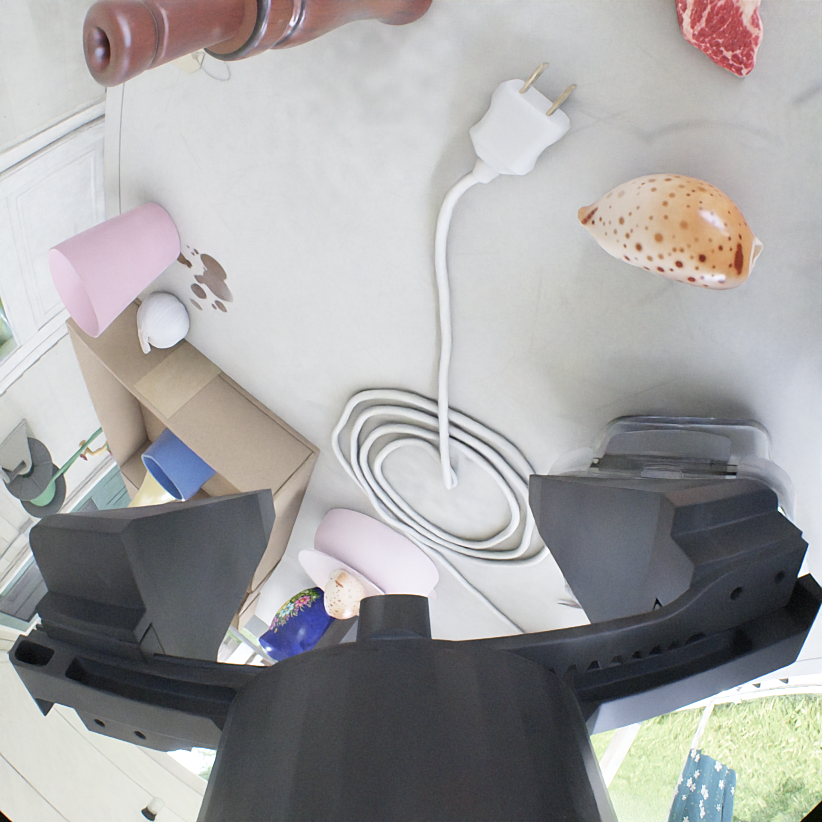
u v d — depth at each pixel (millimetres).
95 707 71
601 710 69
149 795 2679
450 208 218
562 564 133
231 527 128
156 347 447
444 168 214
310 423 425
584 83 156
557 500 135
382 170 232
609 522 107
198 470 477
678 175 143
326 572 492
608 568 107
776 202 138
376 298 291
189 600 104
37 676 70
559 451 287
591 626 73
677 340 203
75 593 86
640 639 72
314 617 685
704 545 77
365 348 324
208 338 434
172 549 100
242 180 286
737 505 81
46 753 2112
